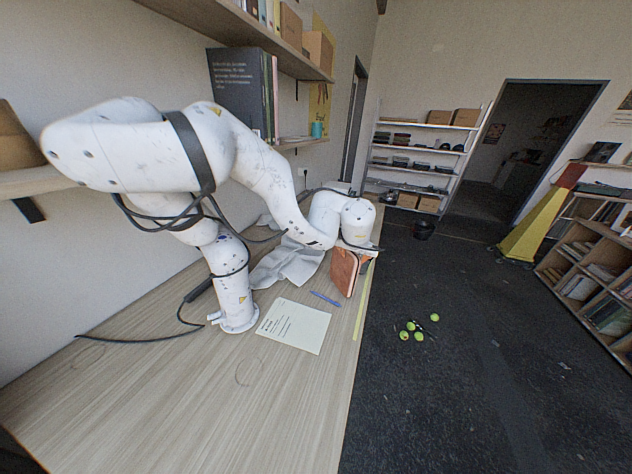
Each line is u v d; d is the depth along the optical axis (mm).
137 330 584
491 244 3066
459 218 3917
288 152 1436
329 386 495
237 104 737
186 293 716
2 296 425
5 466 417
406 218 3725
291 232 373
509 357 1511
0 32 355
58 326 518
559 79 2710
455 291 2100
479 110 2854
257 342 579
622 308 1571
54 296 498
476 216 4084
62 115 442
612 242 1782
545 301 2066
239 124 289
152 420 418
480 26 2739
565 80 2696
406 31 3012
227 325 606
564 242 2191
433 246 2889
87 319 571
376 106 3239
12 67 374
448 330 1679
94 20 452
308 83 1470
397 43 3108
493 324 1766
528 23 2588
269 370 517
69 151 203
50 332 506
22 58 381
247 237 1076
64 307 520
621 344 1513
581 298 2004
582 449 1086
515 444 1083
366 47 2815
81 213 507
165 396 455
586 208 2991
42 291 477
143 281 693
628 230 1752
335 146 2540
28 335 472
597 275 1800
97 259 560
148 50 555
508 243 2612
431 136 3513
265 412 443
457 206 4557
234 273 485
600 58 2521
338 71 1997
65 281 510
